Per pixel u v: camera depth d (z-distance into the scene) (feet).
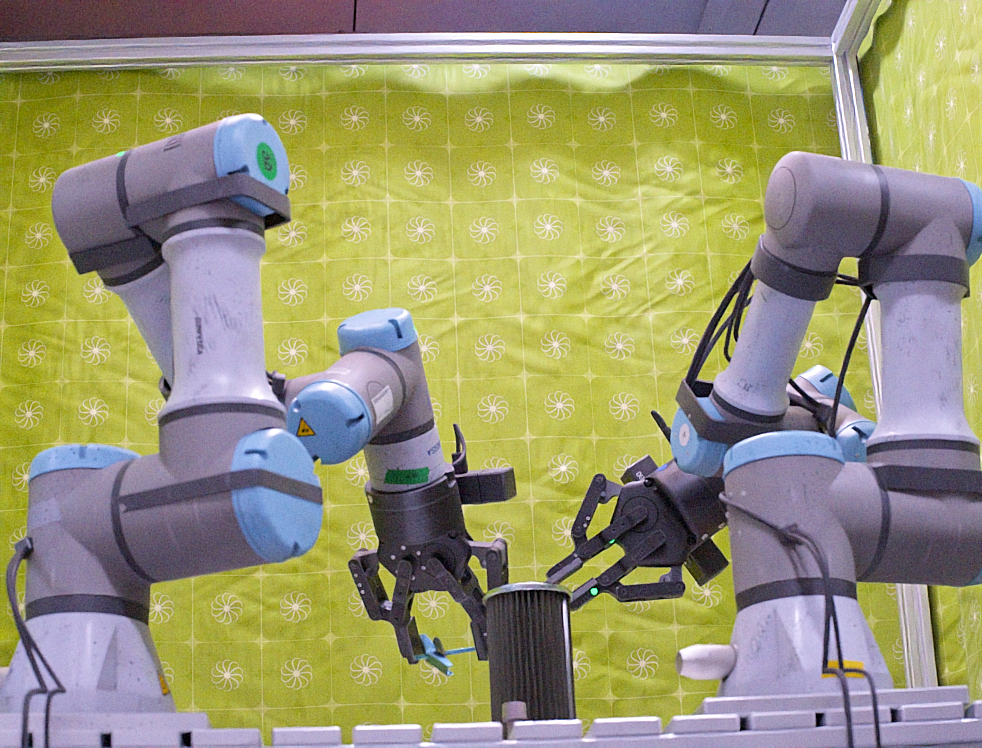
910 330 4.627
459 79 7.850
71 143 7.581
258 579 7.019
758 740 3.942
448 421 7.293
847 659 4.175
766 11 9.893
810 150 7.845
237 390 4.151
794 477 4.376
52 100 7.667
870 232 4.605
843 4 9.844
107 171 4.418
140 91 7.686
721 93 7.887
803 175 4.553
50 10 9.534
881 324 4.722
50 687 4.017
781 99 7.931
